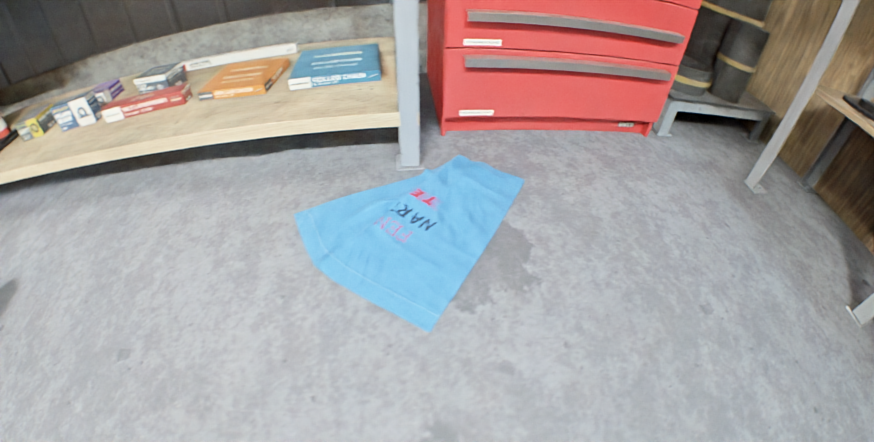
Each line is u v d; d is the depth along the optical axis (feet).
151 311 2.061
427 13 4.143
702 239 2.641
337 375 1.868
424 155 3.325
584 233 2.660
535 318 2.145
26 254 2.333
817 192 3.240
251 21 3.892
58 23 3.177
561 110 3.381
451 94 3.167
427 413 1.740
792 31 3.165
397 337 2.046
